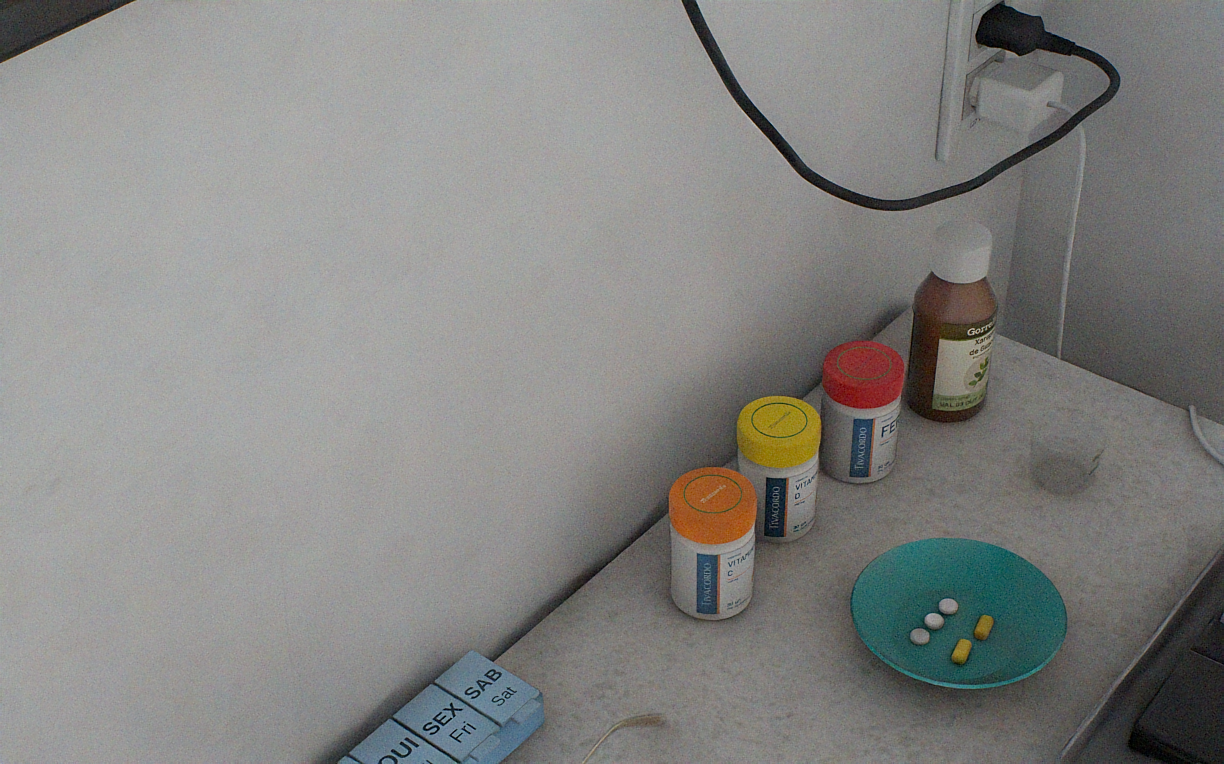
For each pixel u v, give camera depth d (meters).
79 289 0.641
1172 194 1.187
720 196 0.955
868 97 1.038
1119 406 1.087
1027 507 1.021
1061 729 0.896
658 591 0.980
